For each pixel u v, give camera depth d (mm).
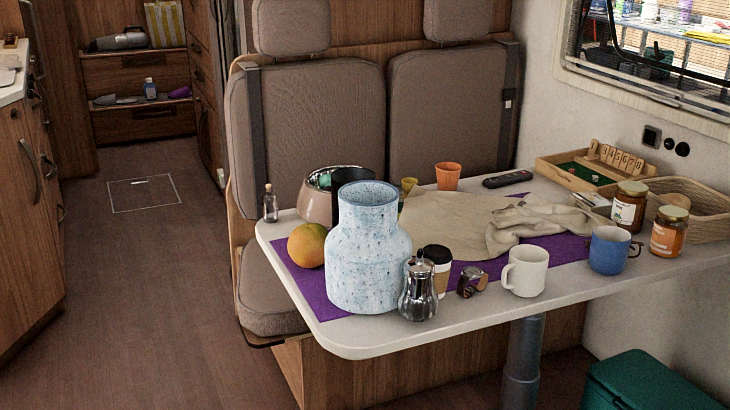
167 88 4574
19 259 2337
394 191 1341
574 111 2294
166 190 3740
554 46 2303
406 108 2364
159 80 4532
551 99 2396
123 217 3433
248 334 1956
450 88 2402
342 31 2297
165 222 3381
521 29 2489
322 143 2289
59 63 3635
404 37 2397
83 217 3433
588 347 2442
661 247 1554
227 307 2695
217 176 3490
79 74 3738
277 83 2142
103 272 2942
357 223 1295
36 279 2437
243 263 2127
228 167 3319
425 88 2362
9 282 2295
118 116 4308
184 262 3019
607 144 2039
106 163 4106
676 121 1881
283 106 2181
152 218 3422
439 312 1362
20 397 2224
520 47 2513
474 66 2405
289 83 2157
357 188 1377
